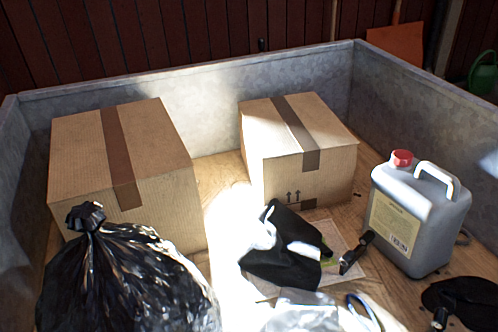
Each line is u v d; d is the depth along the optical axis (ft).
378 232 2.958
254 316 2.619
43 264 3.103
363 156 4.139
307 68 4.113
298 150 3.104
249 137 3.485
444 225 2.499
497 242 2.885
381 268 2.894
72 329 1.730
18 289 2.547
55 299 1.791
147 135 3.042
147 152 2.831
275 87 4.121
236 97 4.042
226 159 4.238
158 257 1.950
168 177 2.643
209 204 3.619
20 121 3.361
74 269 1.807
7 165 2.851
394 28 7.861
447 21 7.996
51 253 3.211
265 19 7.085
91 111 3.467
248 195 3.699
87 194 2.477
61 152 2.901
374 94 3.992
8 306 2.356
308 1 7.143
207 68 3.737
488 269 2.833
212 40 6.997
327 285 2.794
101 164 2.734
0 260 2.393
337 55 4.138
